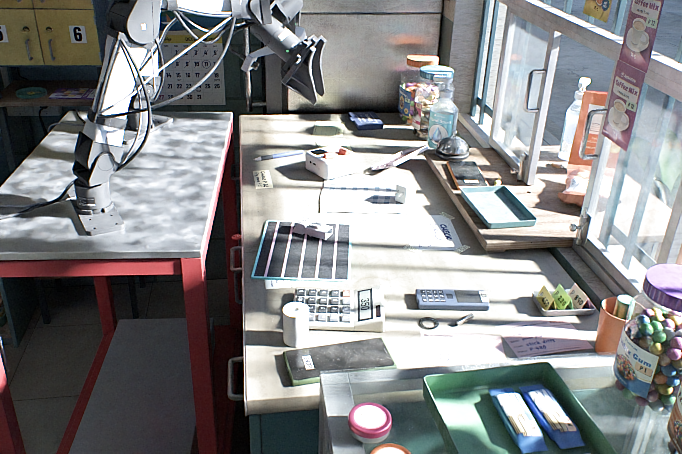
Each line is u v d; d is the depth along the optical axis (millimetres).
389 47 2001
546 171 1614
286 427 970
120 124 1286
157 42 1603
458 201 1457
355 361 1001
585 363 944
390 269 1254
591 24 1332
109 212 1330
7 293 2378
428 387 837
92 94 2236
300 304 1043
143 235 1272
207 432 1437
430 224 1418
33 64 2138
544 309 1140
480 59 1944
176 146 1678
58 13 2078
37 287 2514
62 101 2180
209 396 1391
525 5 1496
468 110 2039
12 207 1359
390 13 1957
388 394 968
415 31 1989
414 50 2016
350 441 802
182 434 1682
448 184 1531
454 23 1909
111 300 2169
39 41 2108
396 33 1984
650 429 1016
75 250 1216
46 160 1575
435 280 1224
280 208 1466
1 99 2177
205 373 1362
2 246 1222
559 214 1410
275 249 1299
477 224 1360
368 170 1666
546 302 1140
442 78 1697
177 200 1409
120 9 1234
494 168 1622
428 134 1771
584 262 1278
